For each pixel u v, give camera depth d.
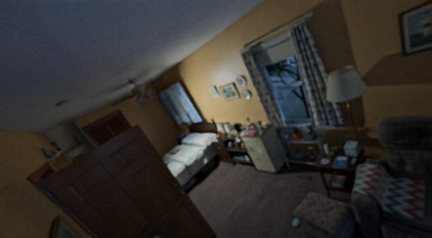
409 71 1.839
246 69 3.135
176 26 1.516
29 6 0.592
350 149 2.112
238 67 3.224
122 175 2.035
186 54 3.605
